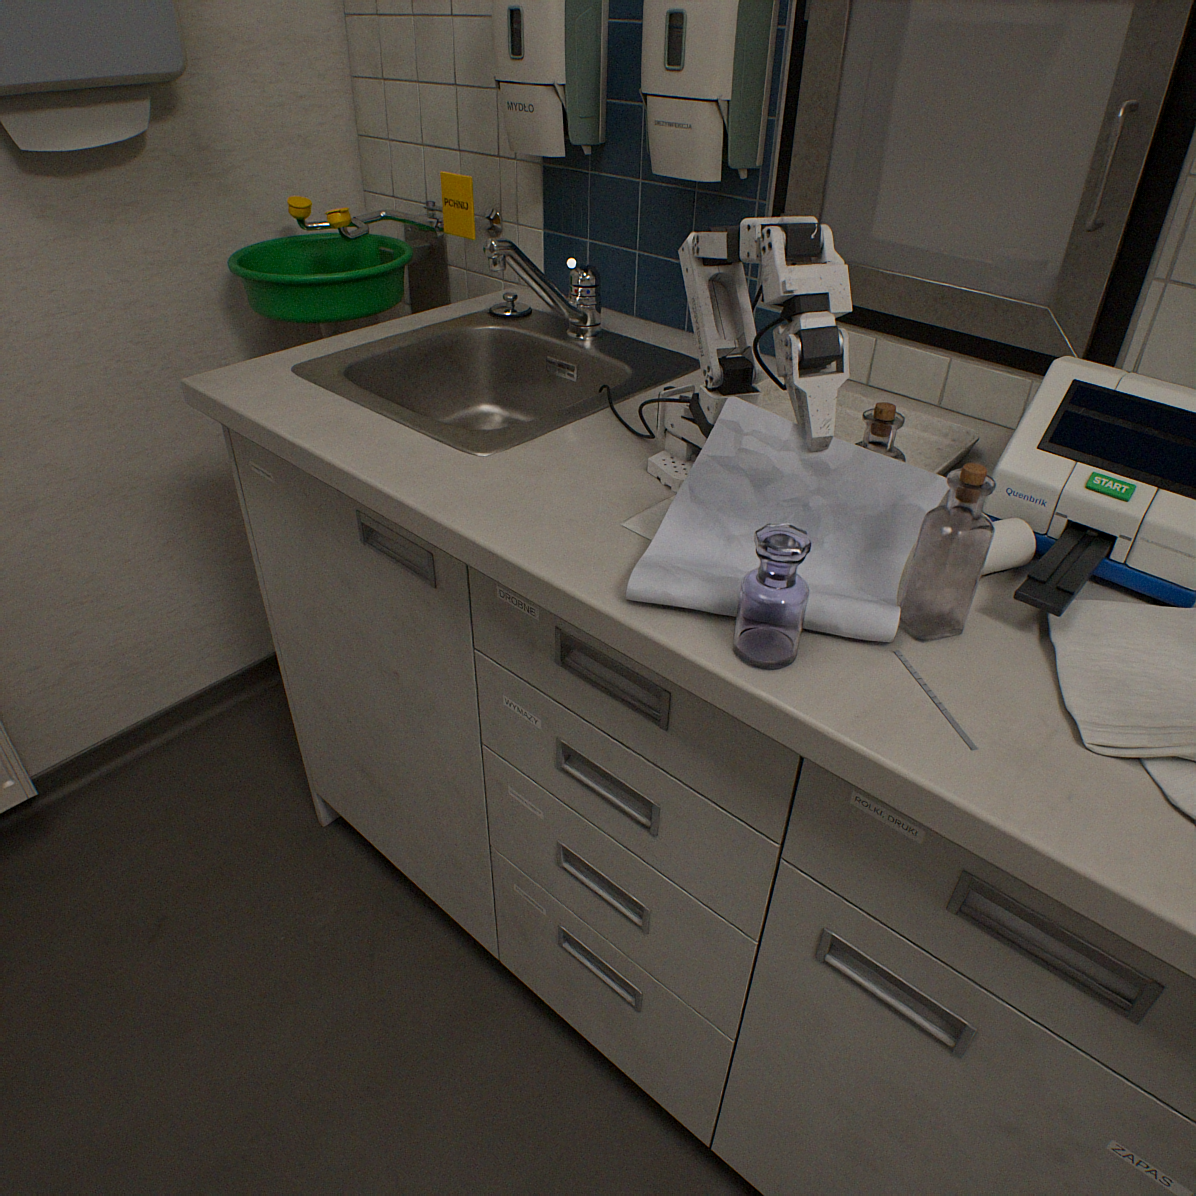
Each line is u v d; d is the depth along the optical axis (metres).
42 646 1.553
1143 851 0.510
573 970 1.141
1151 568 0.707
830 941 0.747
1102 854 0.508
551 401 1.291
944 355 1.040
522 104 1.181
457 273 1.581
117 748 1.752
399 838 1.380
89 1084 1.231
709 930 0.874
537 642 0.867
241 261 1.451
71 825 1.627
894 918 0.683
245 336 1.611
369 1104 1.226
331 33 1.493
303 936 1.449
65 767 1.679
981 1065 0.684
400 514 0.866
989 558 0.728
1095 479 0.718
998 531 0.736
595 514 0.833
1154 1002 0.547
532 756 0.971
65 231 1.314
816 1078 0.856
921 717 0.606
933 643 0.676
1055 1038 0.619
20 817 1.635
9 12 1.047
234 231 1.514
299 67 1.477
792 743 0.622
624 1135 1.199
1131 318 0.891
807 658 0.658
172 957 1.408
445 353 1.280
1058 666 0.643
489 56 1.316
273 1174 1.143
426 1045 1.301
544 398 1.299
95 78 1.153
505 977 1.397
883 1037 0.755
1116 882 0.492
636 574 0.699
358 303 1.400
